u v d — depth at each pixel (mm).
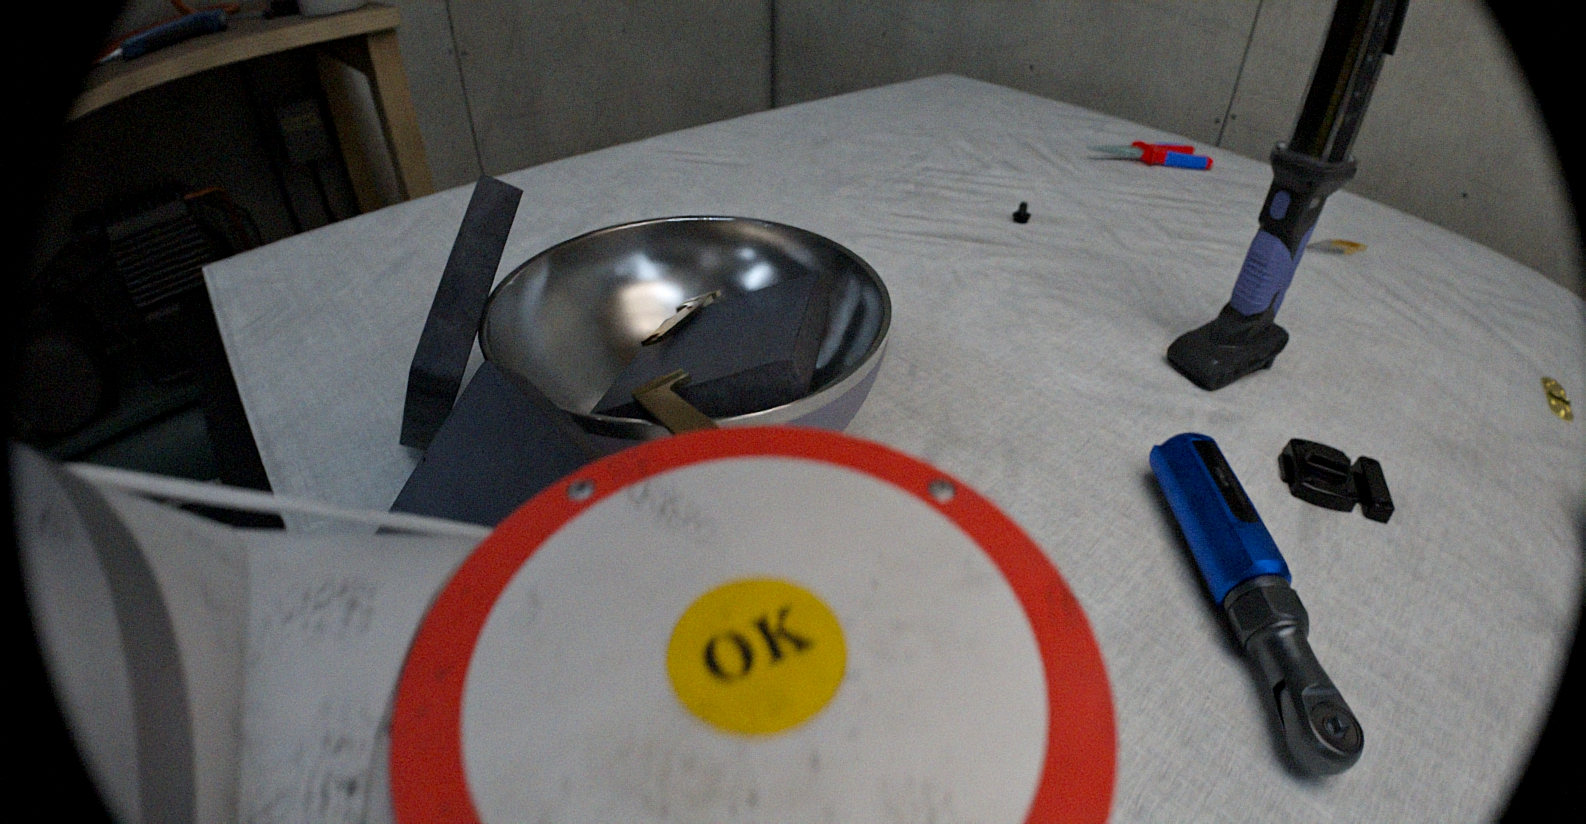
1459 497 447
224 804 92
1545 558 399
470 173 1493
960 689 108
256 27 768
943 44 1504
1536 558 399
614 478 143
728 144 977
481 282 360
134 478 132
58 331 836
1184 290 672
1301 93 1046
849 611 119
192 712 91
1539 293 735
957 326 604
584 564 126
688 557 128
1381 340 614
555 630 115
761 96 1946
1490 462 478
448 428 332
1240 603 345
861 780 97
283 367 535
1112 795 95
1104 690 108
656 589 122
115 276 1030
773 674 109
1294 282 700
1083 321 617
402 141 918
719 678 109
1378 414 522
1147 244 754
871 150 971
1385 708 324
